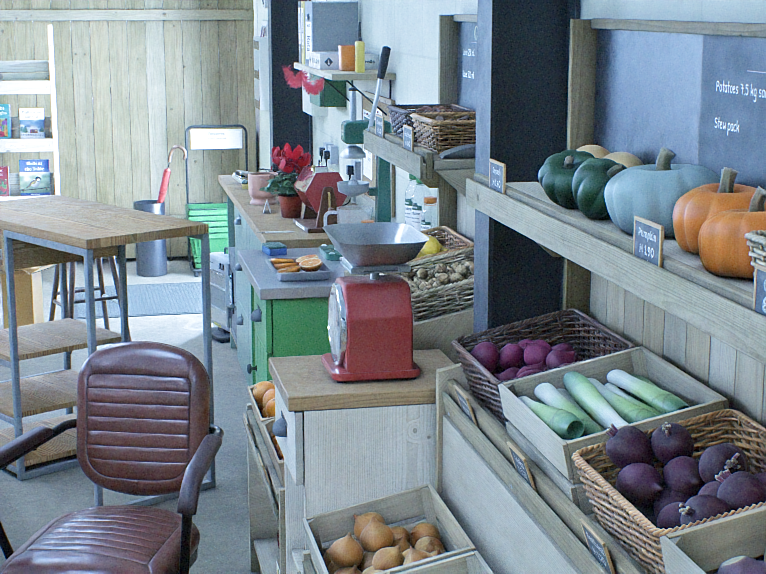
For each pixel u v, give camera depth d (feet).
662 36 8.769
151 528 11.411
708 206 6.952
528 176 10.778
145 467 12.050
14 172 30.664
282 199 18.449
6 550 11.197
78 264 31.330
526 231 8.575
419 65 15.681
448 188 14.012
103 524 11.437
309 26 18.755
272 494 11.884
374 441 10.342
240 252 15.997
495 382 8.990
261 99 29.258
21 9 30.025
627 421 8.106
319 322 14.230
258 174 19.984
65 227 16.025
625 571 6.785
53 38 30.273
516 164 10.739
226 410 20.110
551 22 10.574
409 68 16.188
